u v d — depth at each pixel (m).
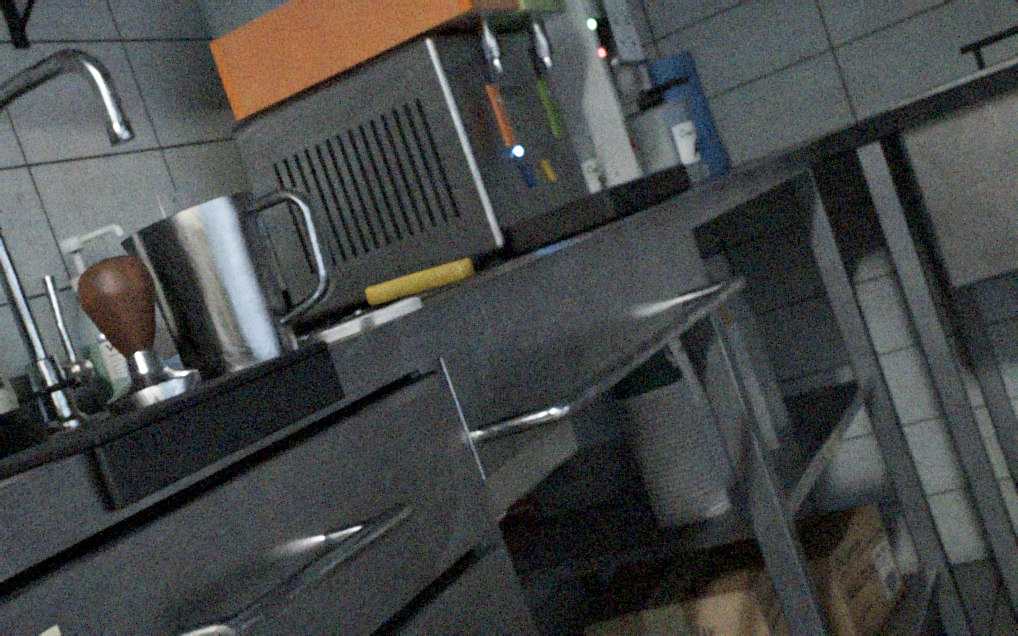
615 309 1.375
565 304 1.268
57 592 0.613
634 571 2.074
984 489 2.414
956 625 2.416
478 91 1.836
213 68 2.154
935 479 2.988
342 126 1.841
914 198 2.389
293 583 0.681
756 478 1.673
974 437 2.402
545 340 1.206
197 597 0.692
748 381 2.070
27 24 1.806
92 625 0.625
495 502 1.222
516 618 0.974
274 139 1.892
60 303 1.557
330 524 0.810
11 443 1.072
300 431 1.048
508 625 0.961
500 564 0.976
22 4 1.808
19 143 1.730
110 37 1.950
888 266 2.937
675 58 2.532
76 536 0.635
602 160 2.236
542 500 2.192
